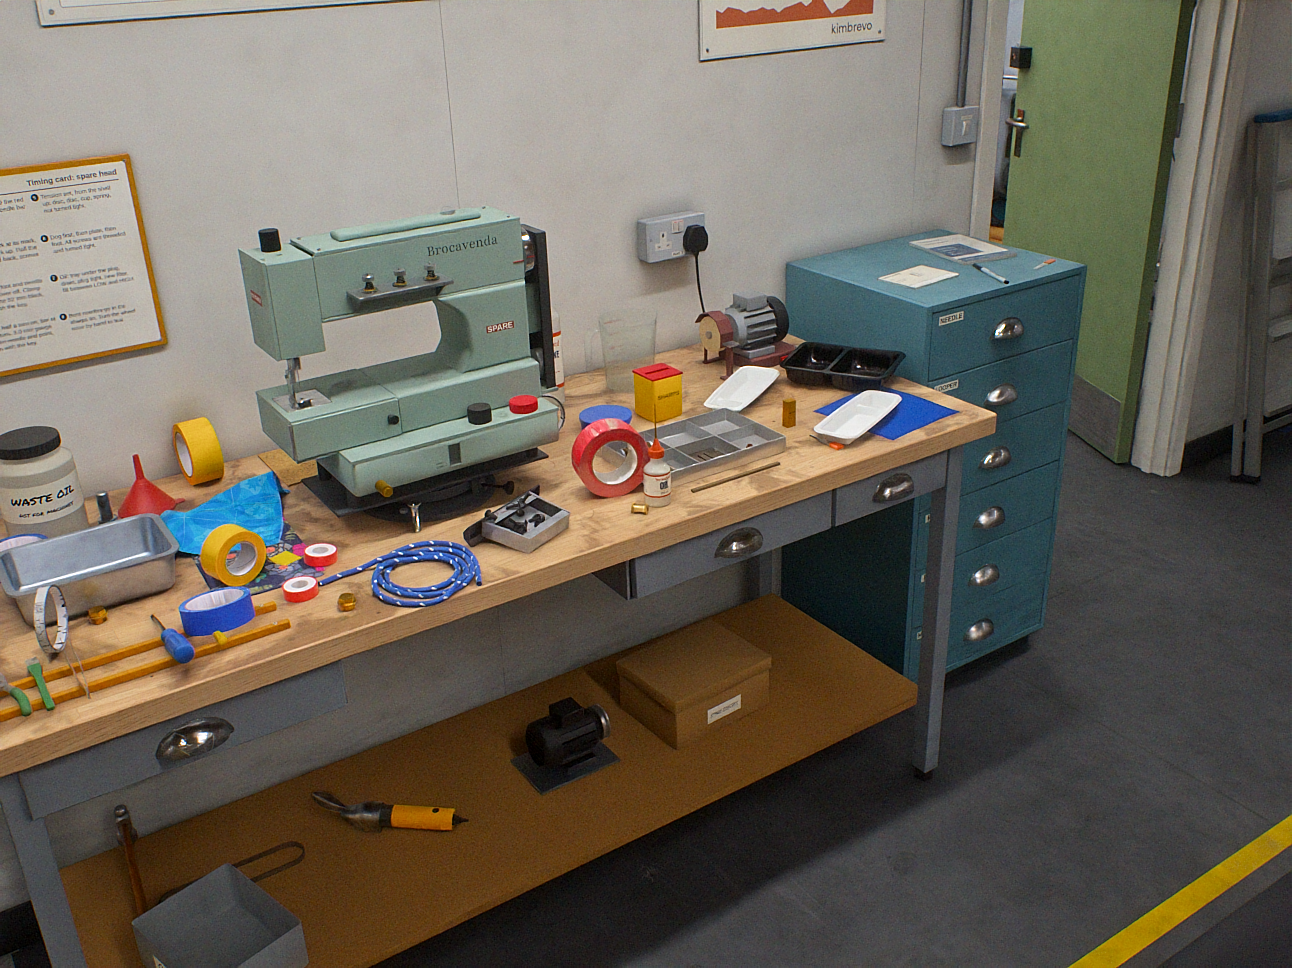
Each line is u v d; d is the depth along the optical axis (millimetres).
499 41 2284
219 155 2075
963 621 2952
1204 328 3919
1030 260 2805
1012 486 2880
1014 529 2942
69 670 1630
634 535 1948
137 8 1927
